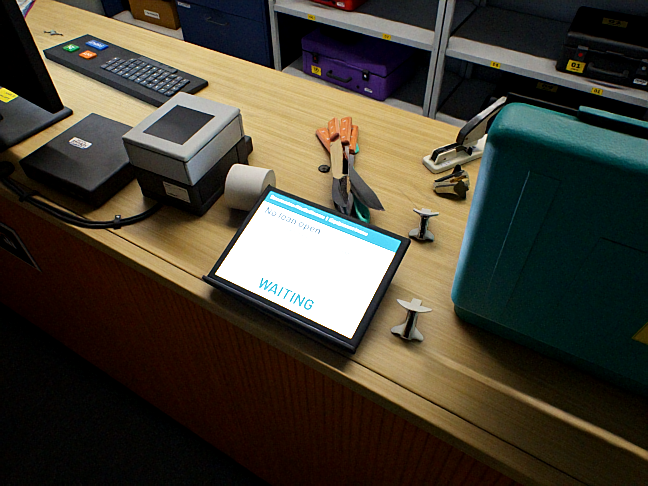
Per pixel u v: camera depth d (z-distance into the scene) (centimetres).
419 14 237.6
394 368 66.7
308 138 101.5
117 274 90.3
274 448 109.2
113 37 132.4
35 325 174.3
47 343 176.0
